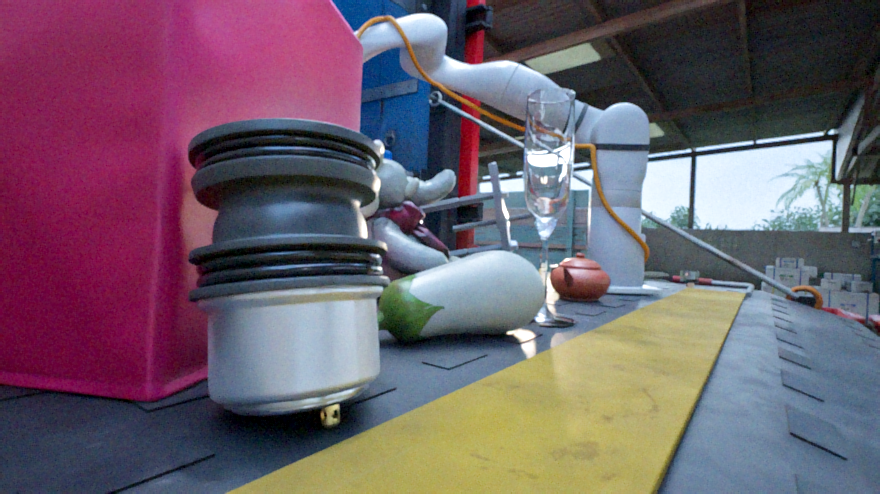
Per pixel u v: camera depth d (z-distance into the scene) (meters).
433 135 1.556
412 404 0.224
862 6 3.457
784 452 0.197
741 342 0.416
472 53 1.649
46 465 0.153
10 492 0.137
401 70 1.701
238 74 0.252
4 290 0.222
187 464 0.156
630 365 0.293
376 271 0.207
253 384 0.173
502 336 0.388
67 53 0.215
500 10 3.486
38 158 0.217
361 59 0.465
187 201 0.222
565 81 4.907
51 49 0.215
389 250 0.560
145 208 0.209
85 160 0.214
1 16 0.222
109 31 0.211
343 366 0.184
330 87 0.386
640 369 0.284
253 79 0.267
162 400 0.212
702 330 0.432
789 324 0.592
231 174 0.182
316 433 0.187
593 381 0.255
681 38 3.970
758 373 0.313
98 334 0.211
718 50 4.202
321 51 0.366
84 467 0.153
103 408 0.202
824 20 3.684
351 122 0.432
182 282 0.221
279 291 0.174
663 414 0.209
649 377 0.268
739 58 4.368
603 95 5.345
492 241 4.075
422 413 0.197
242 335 0.176
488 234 4.102
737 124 6.639
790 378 0.318
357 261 0.199
